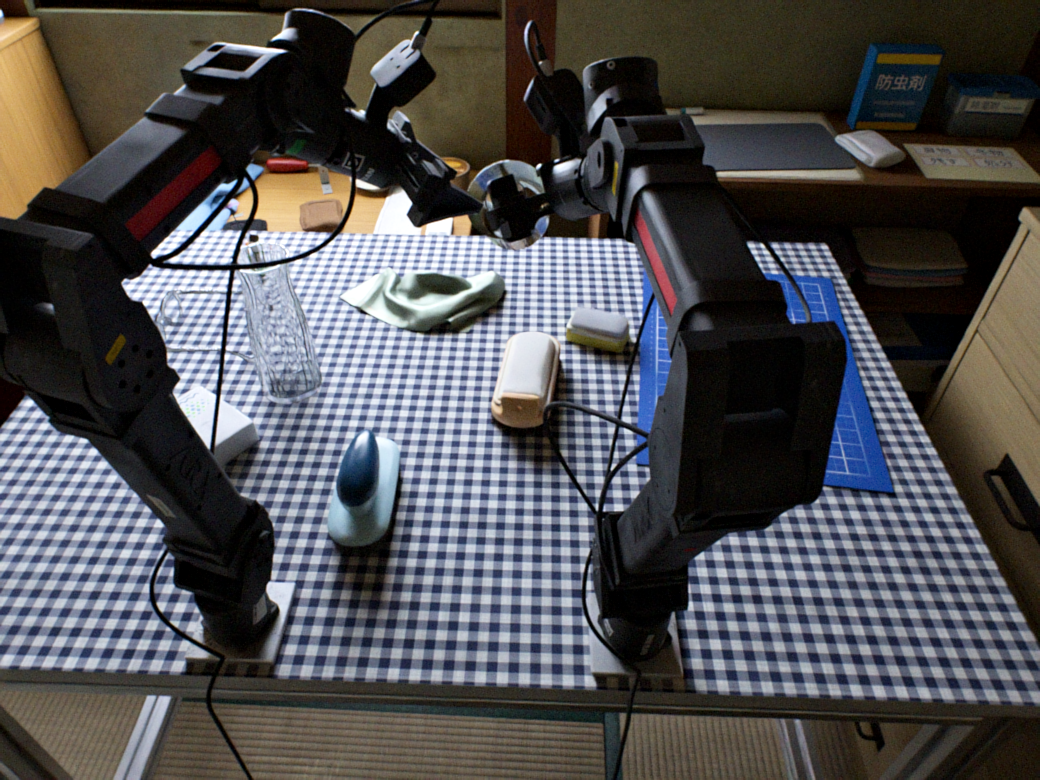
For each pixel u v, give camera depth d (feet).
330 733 4.881
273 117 1.874
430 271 3.755
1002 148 4.854
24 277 1.540
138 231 1.545
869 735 4.325
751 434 1.357
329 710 4.994
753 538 2.709
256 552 2.182
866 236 5.477
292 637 2.411
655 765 4.735
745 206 5.825
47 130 5.337
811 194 5.731
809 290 3.873
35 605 2.495
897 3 4.875
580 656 2.366
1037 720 2.981
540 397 3.046
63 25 5.237
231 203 3.801
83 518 2.766
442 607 2.494
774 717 2.436
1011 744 3.136
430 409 3.208
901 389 3.314
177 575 2.250
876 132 5.052
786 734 4.172
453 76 5.333
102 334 1.437
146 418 1.663
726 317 1.310
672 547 1.746
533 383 3.081
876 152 4.594
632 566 1.989
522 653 2.373
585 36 5.108
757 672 2.328
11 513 2.783
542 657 2.363
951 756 2.584
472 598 2.520
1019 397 3.165
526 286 3.906
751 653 2.375
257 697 2.472
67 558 2.635
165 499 1.879
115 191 1.490
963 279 5.375
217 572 2.190
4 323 1.464
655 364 3.425
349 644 2.394
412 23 5.109
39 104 5.244
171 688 2.460
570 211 2.252
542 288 3.892
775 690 2.285
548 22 5.054
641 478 2.921
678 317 1.388
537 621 2.457
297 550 2.663
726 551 2.666
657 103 1.943
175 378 1.729
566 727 4.915
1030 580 3.053
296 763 4.740
